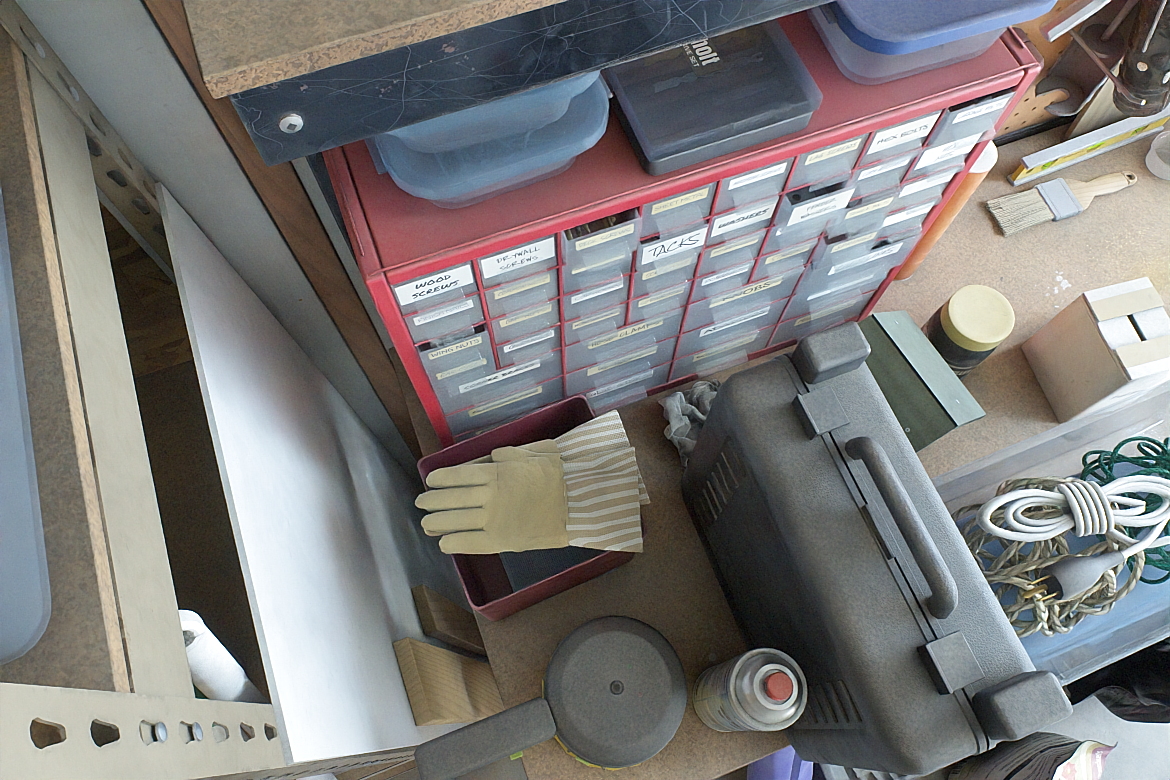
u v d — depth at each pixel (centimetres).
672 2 39.6
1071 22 70.0
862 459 57.9
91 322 45.5
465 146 54.8
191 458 86.5
